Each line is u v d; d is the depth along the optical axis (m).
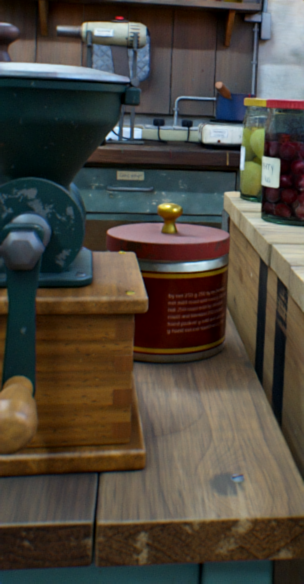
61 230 0.466
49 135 0.453
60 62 2.648
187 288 0.633
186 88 2.719
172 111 2.716
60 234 0.466
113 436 0.454
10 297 0.414
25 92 0.440
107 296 0.443
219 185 2.195
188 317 0.635
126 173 2.152
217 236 0.668
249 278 0.866
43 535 0.392
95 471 0.445
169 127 2.578
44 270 0.466
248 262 0.878
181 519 0.402
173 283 0.629
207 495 0.427
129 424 0.455
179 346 0.634
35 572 0.421
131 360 0.453
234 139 2.246
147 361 0.633
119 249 0.640
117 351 0.452
